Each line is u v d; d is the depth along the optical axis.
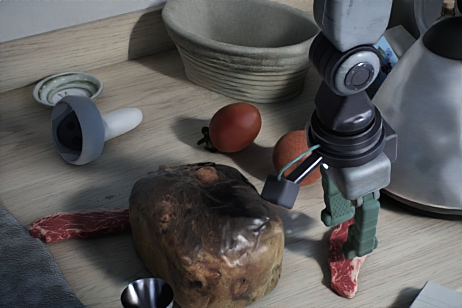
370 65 0.696
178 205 0.828
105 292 0.865
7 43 1.192
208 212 0.812
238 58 1.120
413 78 0.916
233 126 1.023
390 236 0.922
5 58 1.196
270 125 1.120
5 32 1.196
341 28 0.668
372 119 0.749
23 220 0.970
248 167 1.041
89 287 0.872
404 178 0.922
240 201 0.825
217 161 1.055
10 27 1.196
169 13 1.207
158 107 1.170
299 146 0.968
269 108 1.156
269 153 1.065
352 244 0.852
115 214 0.954
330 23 0.665
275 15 1.225
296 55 1.105
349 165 0.760
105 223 0.940
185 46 1.166
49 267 0.892
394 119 0.928
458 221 0.939
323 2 0.663
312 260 0.894
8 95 1.213
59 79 1.209
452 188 0.902
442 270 0.874
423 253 0.897
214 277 0.794
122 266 0.897
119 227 0.939
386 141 0.785
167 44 1.306
